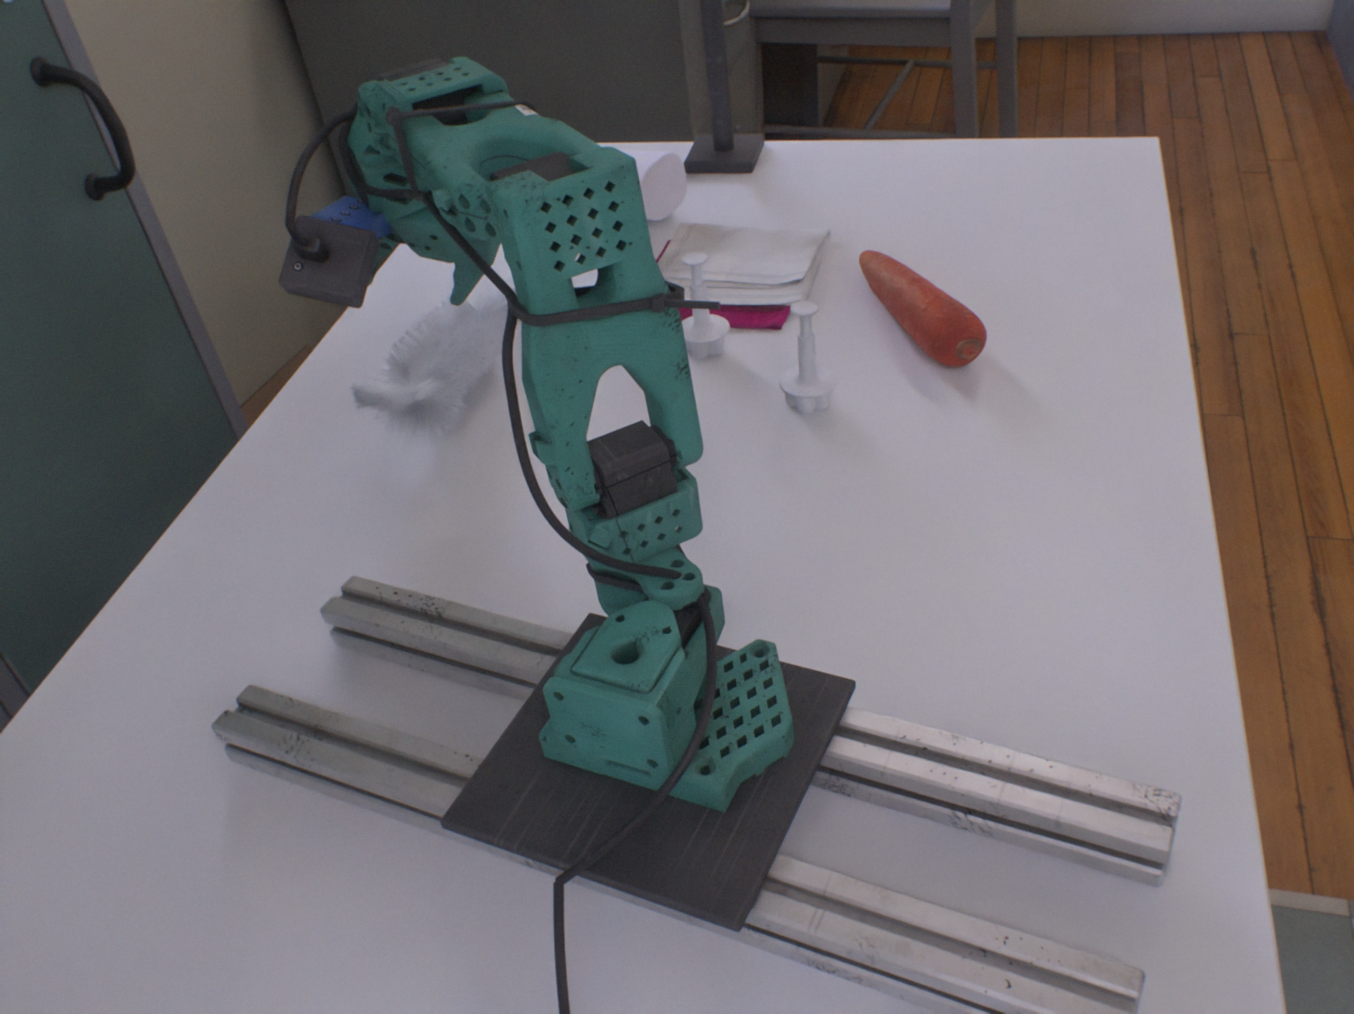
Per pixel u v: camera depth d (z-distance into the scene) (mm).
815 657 620
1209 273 2220
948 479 716
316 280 562
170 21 1653
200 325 1048
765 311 876
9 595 870
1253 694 1481
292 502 769
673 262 938
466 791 534
